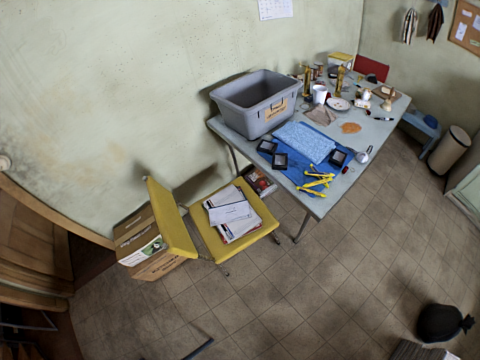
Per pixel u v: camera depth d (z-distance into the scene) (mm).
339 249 1110
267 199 1463
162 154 998
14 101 307
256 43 883
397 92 928
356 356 619
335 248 1122
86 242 1437
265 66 1037
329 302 907
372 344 636
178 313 999
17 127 364
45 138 491
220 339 865
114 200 946
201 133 1087
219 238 863
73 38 362
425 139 1417
